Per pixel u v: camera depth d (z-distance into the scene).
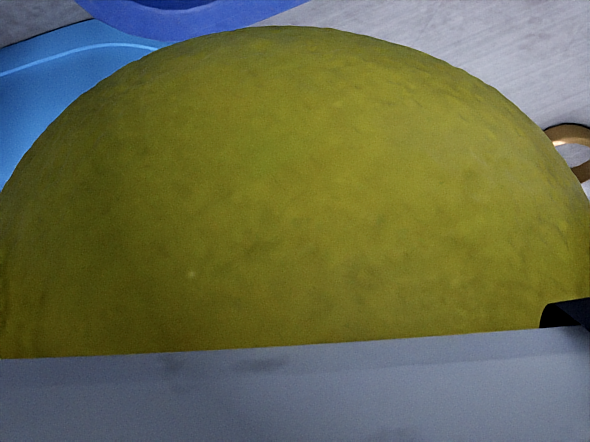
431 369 0.073
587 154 0.383
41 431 0.065
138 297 0.103
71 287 0.106
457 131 0.115
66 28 0.329
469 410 0.069
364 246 0.105
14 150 0.314
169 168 0.108
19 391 0.069
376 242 0.105
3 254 0.113
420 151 0.111
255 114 0.110
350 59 0.119
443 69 0.125
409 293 0.104
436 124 0.115
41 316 0.106
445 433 0.066
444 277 0.106
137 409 0.068
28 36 0.332
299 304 0.102
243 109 0.111
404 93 0.116
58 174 0.113
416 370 0.072
